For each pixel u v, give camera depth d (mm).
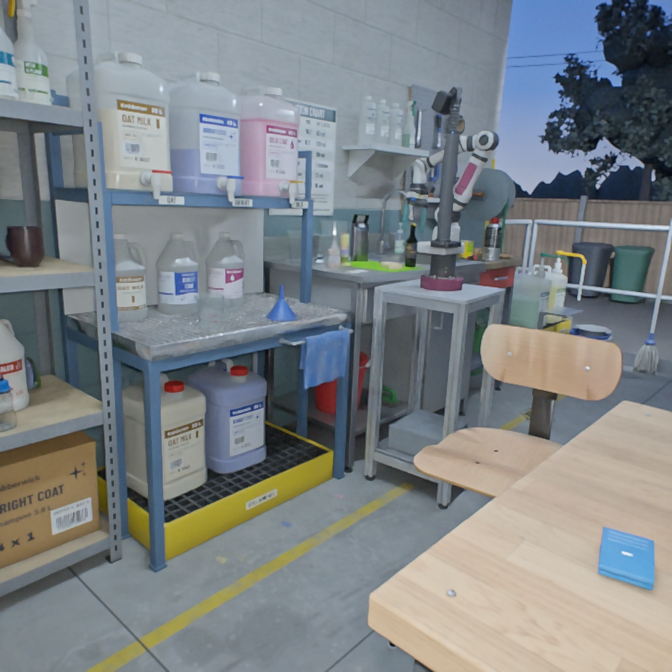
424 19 3202
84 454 1750
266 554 1906
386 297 2216
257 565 1848
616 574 502
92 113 1519
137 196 1756
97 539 1788
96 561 1841
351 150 2932
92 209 1566
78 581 1747
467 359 3081
